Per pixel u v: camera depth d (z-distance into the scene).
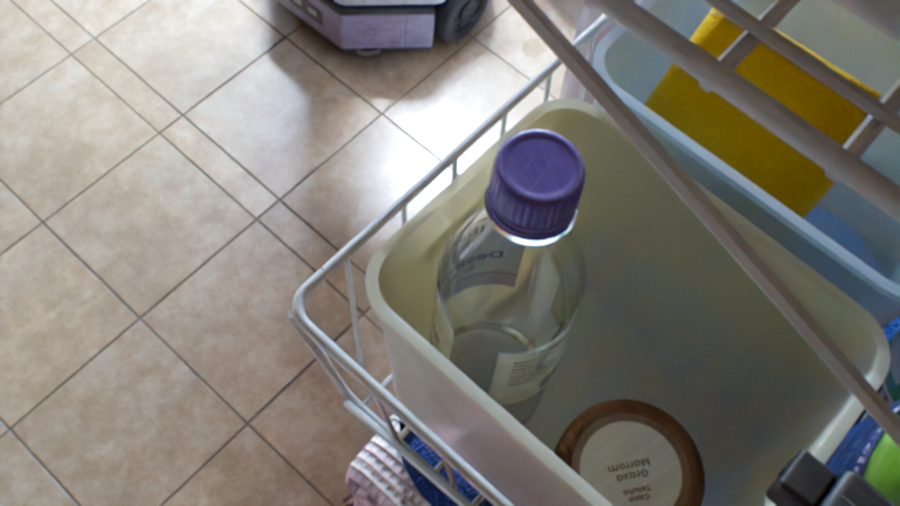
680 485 0.476
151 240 1.989
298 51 2.245
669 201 0.475
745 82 0.166
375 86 2.212
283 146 2.119
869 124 0.168
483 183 0.469
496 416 0.400
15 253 1.954
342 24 2.117
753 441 0.528
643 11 0.172
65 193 2.027
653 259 0.510
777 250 0.447
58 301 1.911
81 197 2.025
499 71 2.255
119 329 1.892
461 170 2.119
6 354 1.852
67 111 2.125
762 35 0.173
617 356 0.549
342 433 1.824
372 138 2.143
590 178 0.506
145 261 1.966
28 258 1.951
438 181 2.102
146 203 2.029
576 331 0.555
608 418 0.490
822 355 0.193
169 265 1.965
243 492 1.760
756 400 0.521
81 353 1.863
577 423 0.487
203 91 2.174
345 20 2.106
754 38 0.176
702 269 0.488
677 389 0.542
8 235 1.972
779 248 0.447
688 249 0.486
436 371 0.429
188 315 1.916
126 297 1.926
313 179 2.083
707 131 0.495
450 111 2.192
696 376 0.543
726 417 0.536
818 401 0.471
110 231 1.992
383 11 2.091
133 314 1.909
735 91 0.165
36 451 1.768
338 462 1.797
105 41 2.223
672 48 0.169
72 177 2.047
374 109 2.184
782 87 0.482
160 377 1.852
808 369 0.476
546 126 0.485
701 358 0.533
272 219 2.031
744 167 0.489
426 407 0.484
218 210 2.033
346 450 1.809
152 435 1.798
